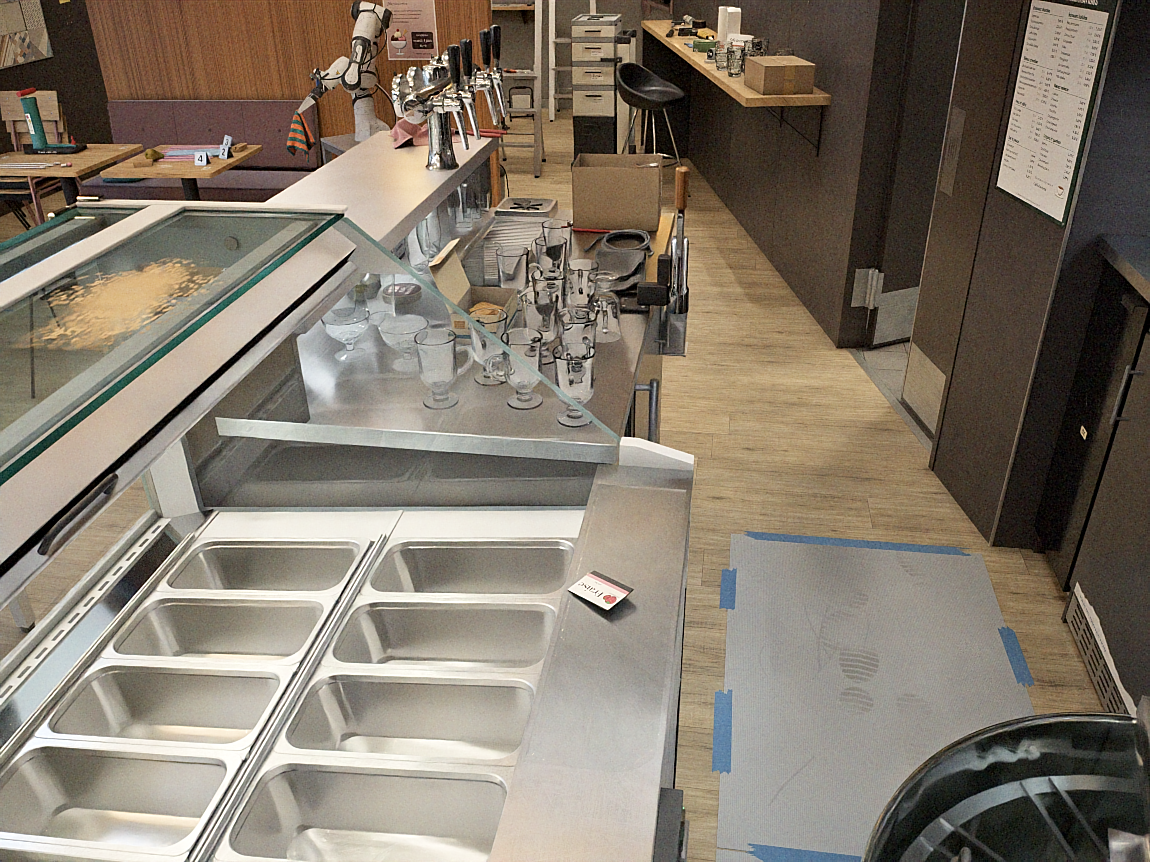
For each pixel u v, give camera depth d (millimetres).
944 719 2362
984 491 3018
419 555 1685
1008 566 2904
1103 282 2487
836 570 2901
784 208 5045
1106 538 2362
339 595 1558
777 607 2754
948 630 2652
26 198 5440
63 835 1319
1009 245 2780
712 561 2954
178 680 1451
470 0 5065
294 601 1562
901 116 3803
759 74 4248
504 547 1646
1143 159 2359
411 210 2167
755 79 4309
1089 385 2542
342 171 2504
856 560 2943
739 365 4195
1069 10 2394
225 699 1450
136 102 5584
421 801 1229
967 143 3179
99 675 1463
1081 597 2495
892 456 3492
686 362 4230
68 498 852
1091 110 2334
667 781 1455
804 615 2721
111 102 5609
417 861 1219
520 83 9513
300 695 1352
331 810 1267
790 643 2619
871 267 4151
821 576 2877
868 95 3780
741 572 2901
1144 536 2150
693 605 2771
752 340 4432
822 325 4533
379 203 2223
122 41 5482
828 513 3175
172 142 5640
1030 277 2676
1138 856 871
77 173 4559
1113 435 2378
